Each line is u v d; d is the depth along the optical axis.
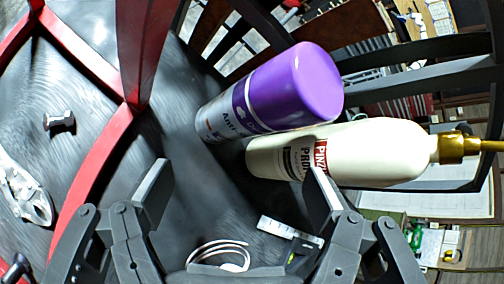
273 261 0.334
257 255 0.312
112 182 0.188
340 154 0.168
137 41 0.073
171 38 0.244
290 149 0.225
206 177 0.270
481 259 0.650
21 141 0.099
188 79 0.261
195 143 0.264
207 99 0.279
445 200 1.471
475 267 0.666
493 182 0.898
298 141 0.219
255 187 0.322
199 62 0.273
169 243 0.224
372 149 0.141
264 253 0.322
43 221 0.105
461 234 1.019
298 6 1.720
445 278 0.919
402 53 0.150
